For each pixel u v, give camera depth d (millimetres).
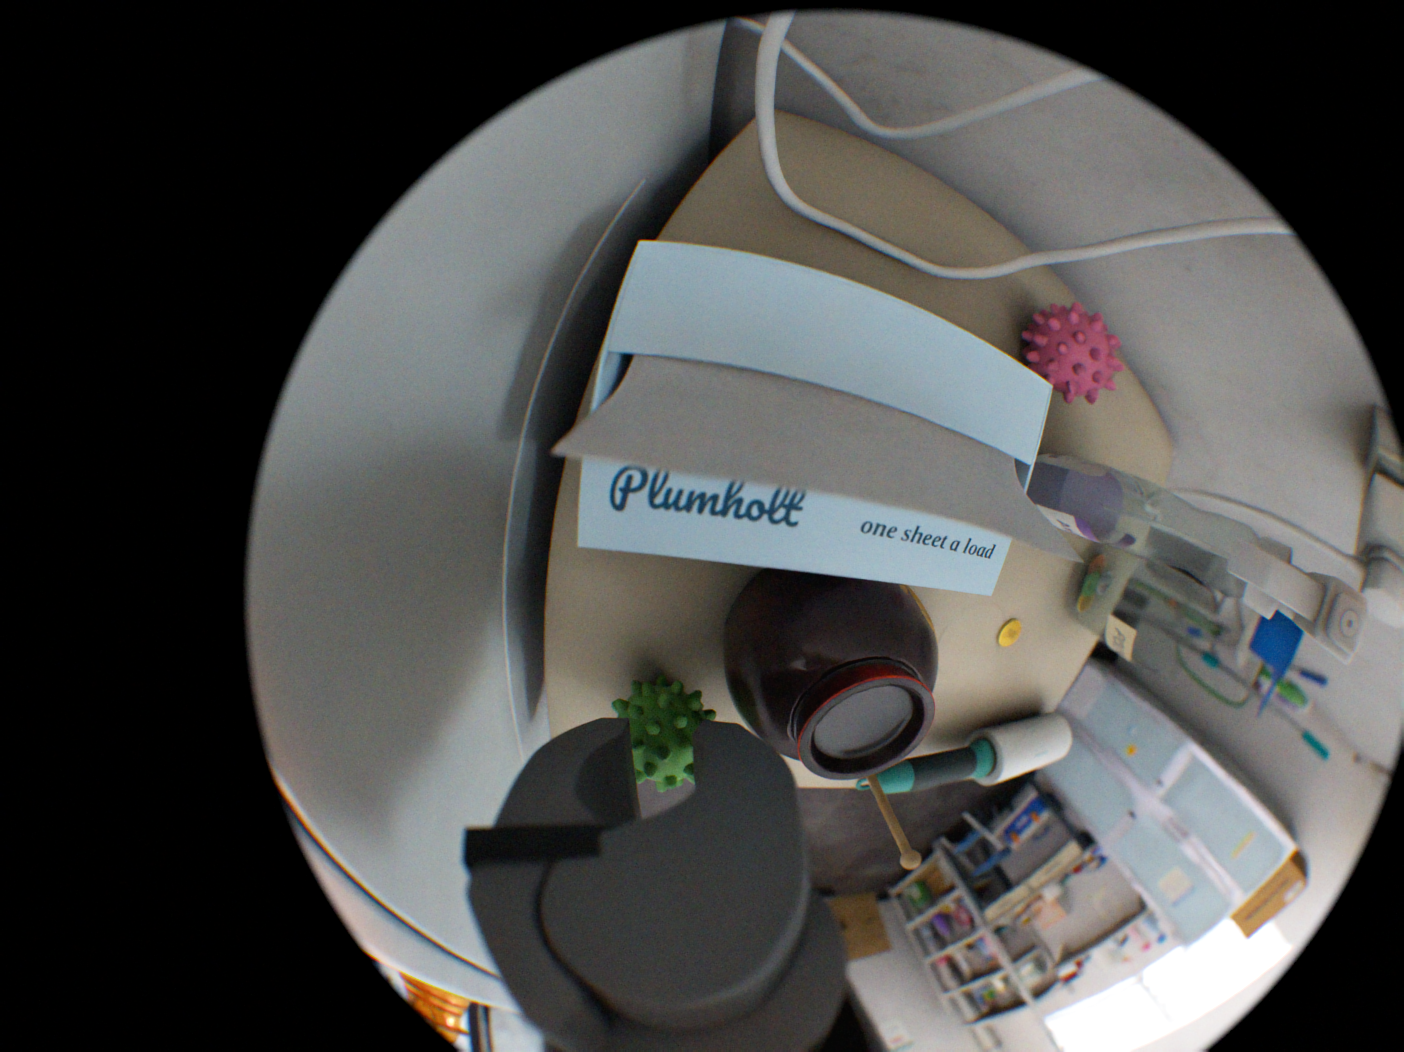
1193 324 109
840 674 141
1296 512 149
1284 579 55
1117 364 123
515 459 114
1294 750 597
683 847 55
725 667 171
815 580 158
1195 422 204
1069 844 1389
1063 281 162
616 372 90
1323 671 281
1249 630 342
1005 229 129
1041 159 64
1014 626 262
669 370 86
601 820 80
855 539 126
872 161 96
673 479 99
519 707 170
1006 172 86
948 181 113
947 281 142
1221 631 889
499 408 86
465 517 87
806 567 125
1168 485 368
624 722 116
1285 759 634
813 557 124
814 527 120
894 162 98
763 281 80
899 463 94
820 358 96
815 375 98
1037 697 326
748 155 82
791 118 70
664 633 184
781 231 112
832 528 122
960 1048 1082
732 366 93
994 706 304
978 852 2247
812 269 82
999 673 284
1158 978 598
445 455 64
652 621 179
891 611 154
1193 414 196
